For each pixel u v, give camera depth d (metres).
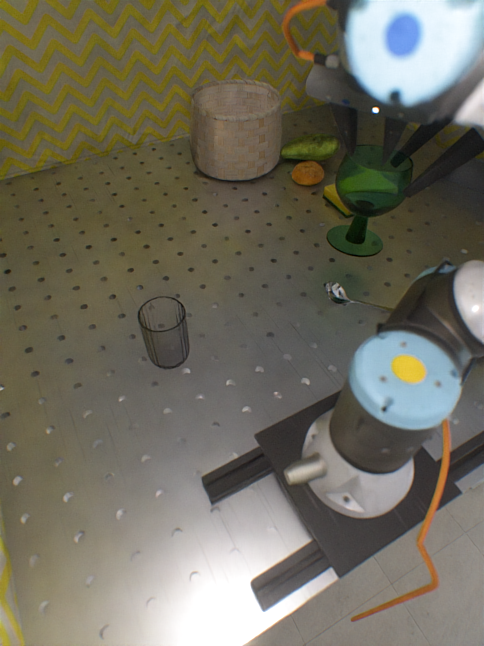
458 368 0.385
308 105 1.229
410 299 0.433
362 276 0.772
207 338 0.672
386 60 0.200
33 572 0.458
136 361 0.641
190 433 0.566
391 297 0.739
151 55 0.934
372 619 1.171
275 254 0.808
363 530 0.458
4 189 0.935
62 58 0.857
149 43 0.916
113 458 0.542
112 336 0.671
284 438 0.526
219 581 0.456
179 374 0.627
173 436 0.563
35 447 0.550
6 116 0.879
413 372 0.347
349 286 0.755
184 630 0.427
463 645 1.137
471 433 0.574
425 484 0.492
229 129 0.877
